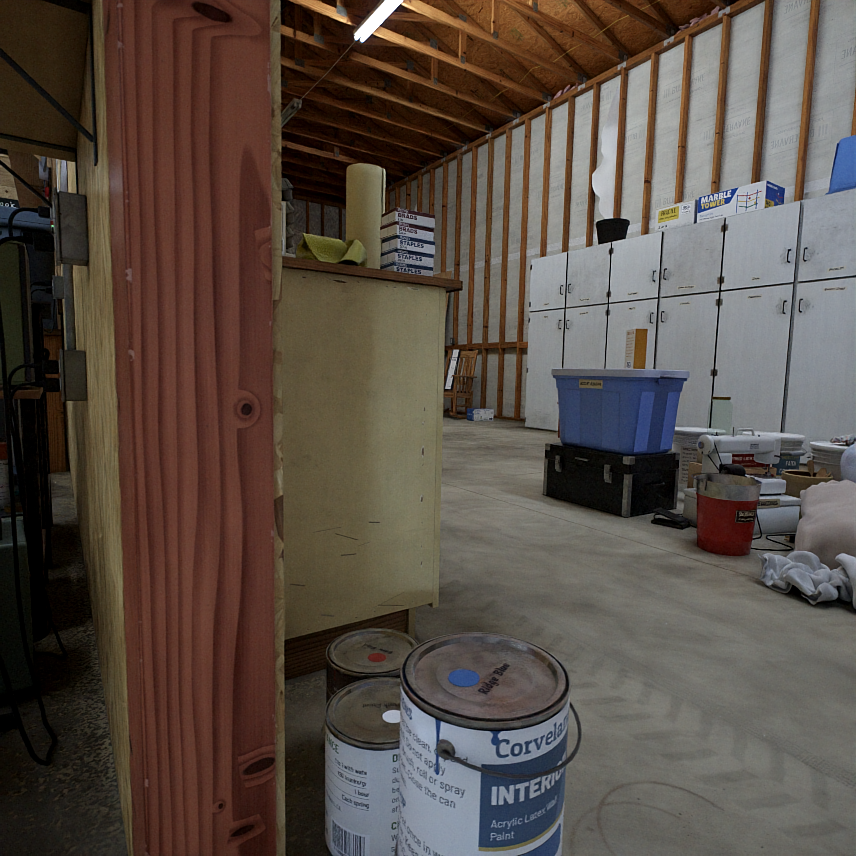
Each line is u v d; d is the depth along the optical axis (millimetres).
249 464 605
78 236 967
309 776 947
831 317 4318
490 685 536
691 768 987
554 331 6707
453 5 6608
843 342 4259
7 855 782
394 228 1310
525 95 7785
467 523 2566
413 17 6336
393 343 1291
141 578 556
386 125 9428
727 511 2158
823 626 1570
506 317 8548
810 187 5080
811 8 4941
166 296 544
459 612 1609
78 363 1217
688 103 6003
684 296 5313
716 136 5683
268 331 602
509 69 7400
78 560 1968
